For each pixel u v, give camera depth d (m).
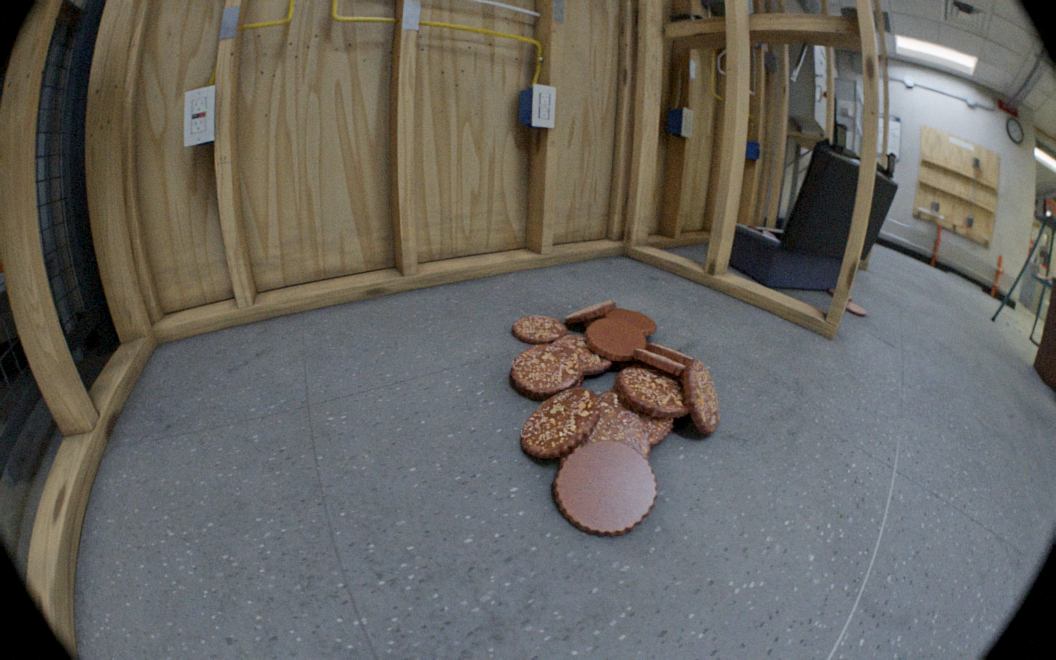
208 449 0.309
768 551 0.241
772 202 1.903
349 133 0.695
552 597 0.228
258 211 0.636
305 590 0.197
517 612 0.214
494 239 1.024
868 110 0.453
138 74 0.310
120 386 0.314
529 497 0.332
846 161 0.668
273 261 0.695
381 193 0.795
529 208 1.033
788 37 0.682
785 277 0.974
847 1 1.570
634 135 1.061
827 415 0.421
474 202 0.946
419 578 0.236
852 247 0.581
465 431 0.419
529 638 0.192
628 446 0.340
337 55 0.600
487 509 0.315
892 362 0.549
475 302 0.790
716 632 0.177
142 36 0.264
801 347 0.631
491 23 0.758
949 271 2.166
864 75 0.426
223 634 0.121
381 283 0.791
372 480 0.332
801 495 0.297
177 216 0.513
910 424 0.354
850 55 2.534
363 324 0.665
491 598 0.226
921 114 1.989
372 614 0.194
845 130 0.639
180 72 0.390
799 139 1.953
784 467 0.342
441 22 0.692
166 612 0.103
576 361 0.506
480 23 0.744
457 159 0.872
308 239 0.730
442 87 0.771
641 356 0.477
